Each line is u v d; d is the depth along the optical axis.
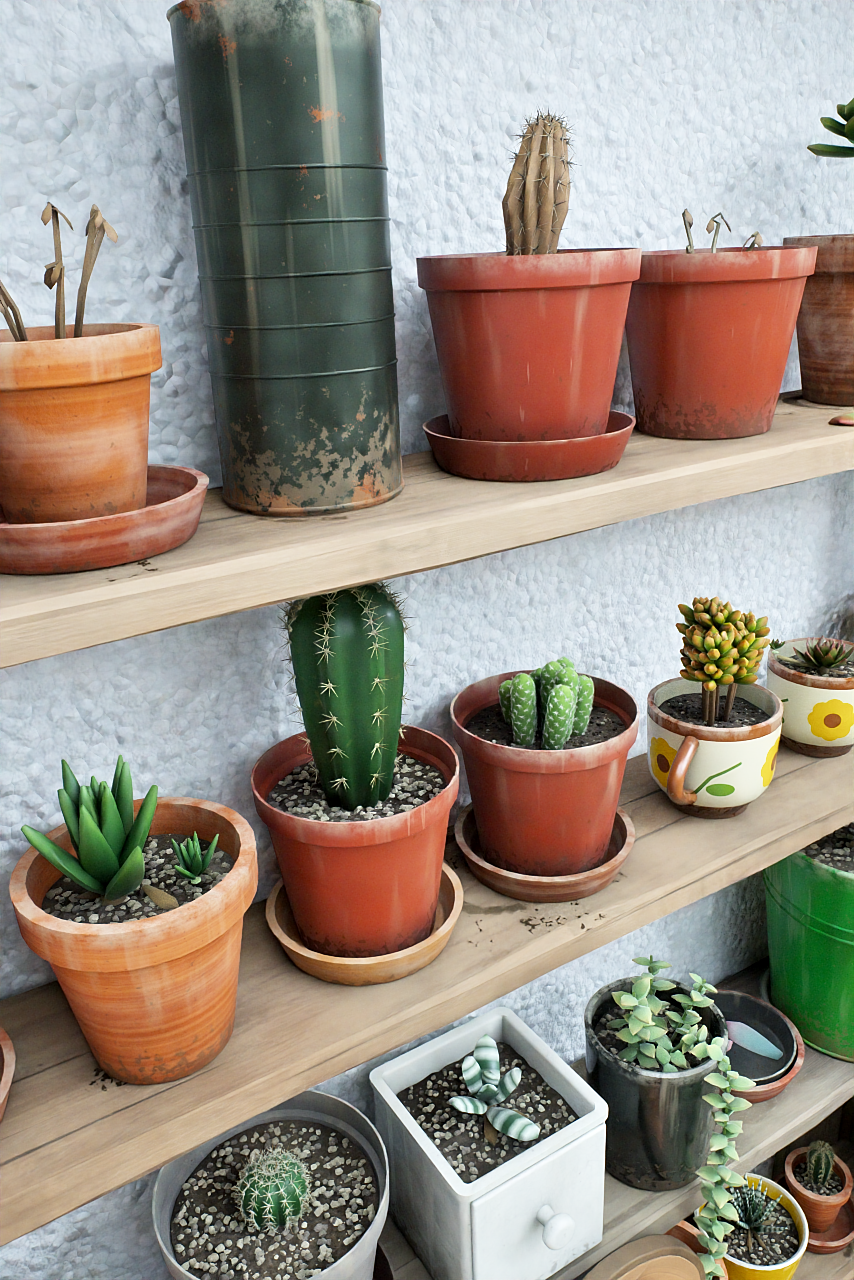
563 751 0.445
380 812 0.429
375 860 0.410
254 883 0.384
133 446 0.329
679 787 0.502
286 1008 0.424
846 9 0.540
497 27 0.437
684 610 0.536
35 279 0.369
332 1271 0.436
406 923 0.435
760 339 0.446
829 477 0.646
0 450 0.314
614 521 0.402
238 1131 0.523
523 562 0.531
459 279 0.379
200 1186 0.494
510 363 0.388
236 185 0.331
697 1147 0.569
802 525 0.646
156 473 0.378
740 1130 0.542
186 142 0.343
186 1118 0.375
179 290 0.397
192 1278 0.433
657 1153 0.564
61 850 0.361
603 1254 0.547
